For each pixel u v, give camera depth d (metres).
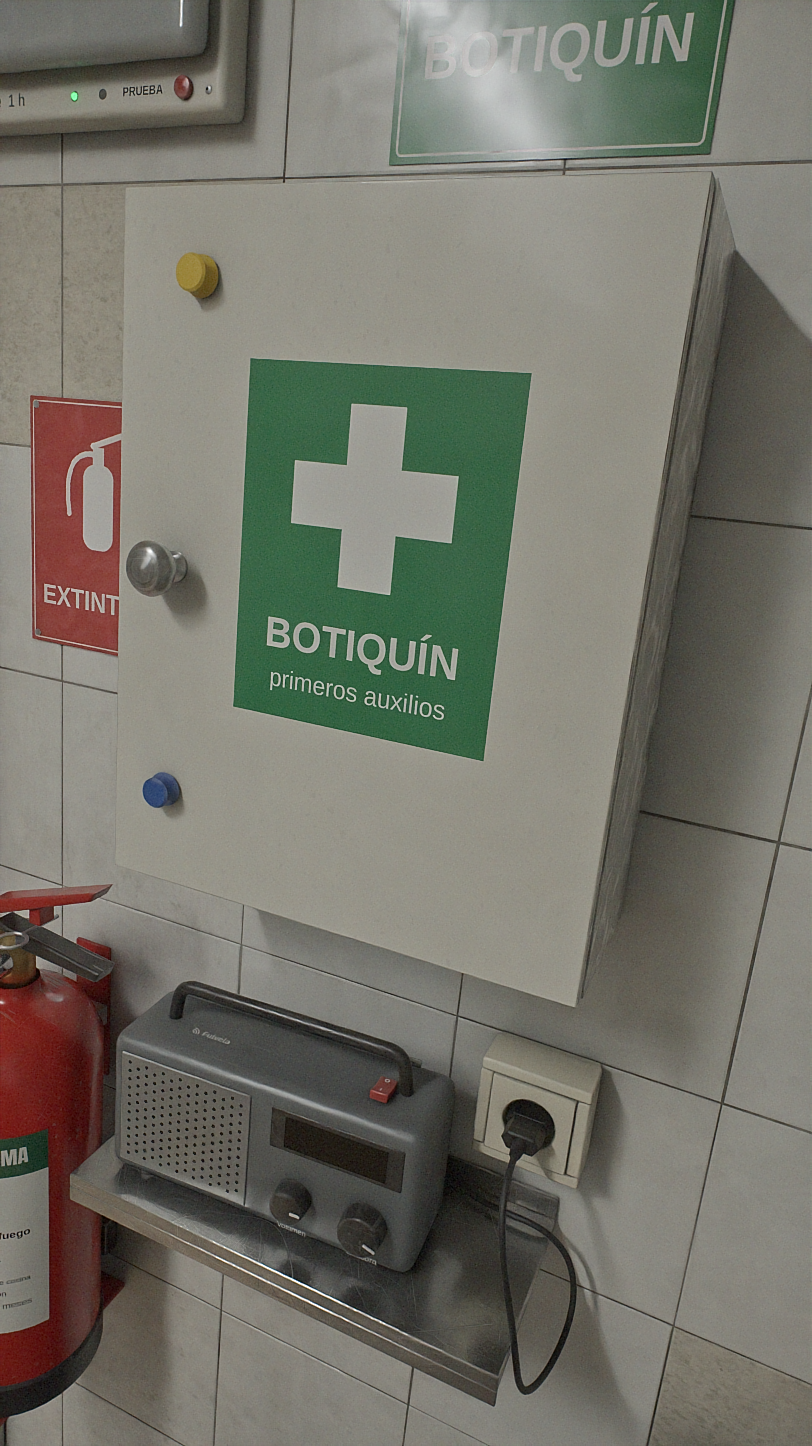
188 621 0.576
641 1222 0.691
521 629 0.490
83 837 0.843
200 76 0.617
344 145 0.618
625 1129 0.681
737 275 0.540
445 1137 0.669
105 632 0.781
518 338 0.461
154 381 0.551
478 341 0.469
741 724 0.590
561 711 0.491
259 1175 0.670
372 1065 0.685
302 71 0.620
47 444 0.766
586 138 0.556
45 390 0.759
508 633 0.494
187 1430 0.953
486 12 0.565
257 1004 0.688
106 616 0.777
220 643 0.570
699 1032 0.643
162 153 0.673
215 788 0.594
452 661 0.510
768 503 0.558
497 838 0.521
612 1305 0.716
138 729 0.610
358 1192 0.641
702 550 0.578
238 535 0.549
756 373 0.546
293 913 0.589
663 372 0.437
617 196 0.430
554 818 0.504
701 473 0.570
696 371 0.476
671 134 0.538
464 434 0.481
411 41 0.586
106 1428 1.007
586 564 0.470
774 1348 0.668
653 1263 0.694
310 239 0.494
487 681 0.504
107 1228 0.912
